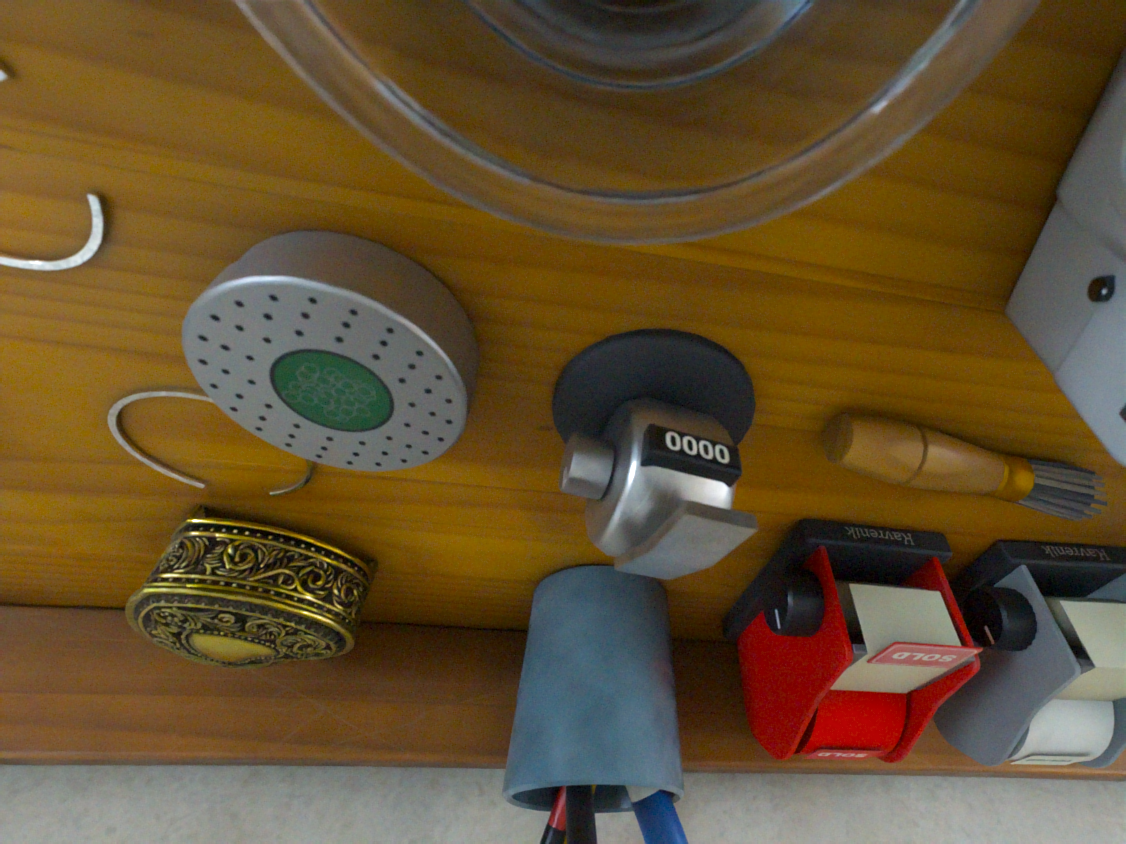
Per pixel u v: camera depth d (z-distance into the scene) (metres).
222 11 0.104
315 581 0.226
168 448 0.198
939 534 0.250
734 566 0.271
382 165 0.126
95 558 0.254
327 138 0.121
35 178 0.127
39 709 0.258
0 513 0.226
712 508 0.122
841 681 0.227
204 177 0.127
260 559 0.216
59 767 0.262
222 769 0.272
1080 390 0.127
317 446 0.160
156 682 0.272
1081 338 0.125
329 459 0.165
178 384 0.175
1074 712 0.252
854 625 0.229
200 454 0.200
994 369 0.176
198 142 0.121
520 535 0.246
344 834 0.265
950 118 0.120
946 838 0.312
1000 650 0.259
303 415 0.150
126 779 0.264
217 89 0.114
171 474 0.205
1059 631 0.231
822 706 0.233
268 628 0.215
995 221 0.139
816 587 0.225
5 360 0.166
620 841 0.283
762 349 0.169
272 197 0.131
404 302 0.131
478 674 0.302
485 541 0.249
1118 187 0.109
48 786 0.257
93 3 0.103
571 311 0.157
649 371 0.165
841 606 0.226
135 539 0.243
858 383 0.180
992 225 0.139
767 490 0.224
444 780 0.286
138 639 0.283
